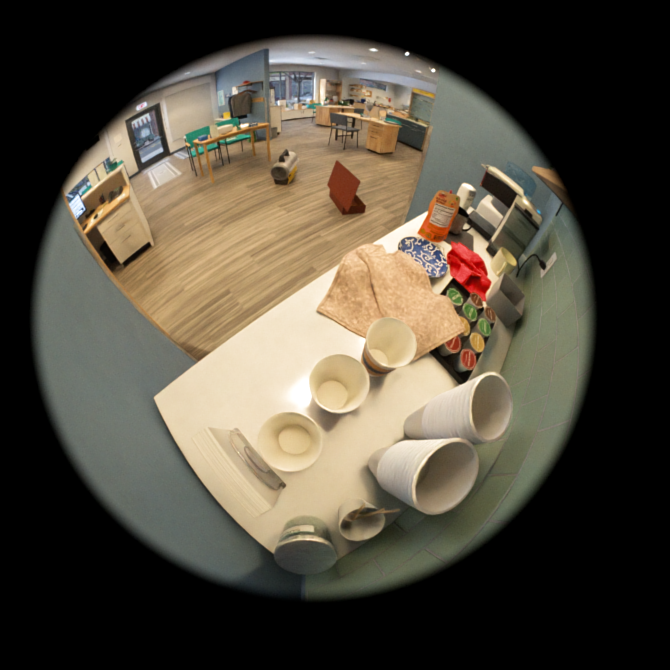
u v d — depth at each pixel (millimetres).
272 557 230
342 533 212
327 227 2010
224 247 1866
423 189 1410
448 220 567
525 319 437
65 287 200
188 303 1564
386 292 516
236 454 273
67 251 219
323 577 167
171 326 1461
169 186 2771
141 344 527
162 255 1848
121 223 1417
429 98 3370
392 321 371
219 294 1607
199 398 394
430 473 215
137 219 1564
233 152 3407
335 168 2038
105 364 277
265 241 1897
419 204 1542
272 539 250
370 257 563
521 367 324
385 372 371
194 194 2470
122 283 1680
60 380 119
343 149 3371
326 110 4197
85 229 1101
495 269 590
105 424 182
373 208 2232
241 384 415
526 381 270
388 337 409
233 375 423
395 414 390
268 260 1780
